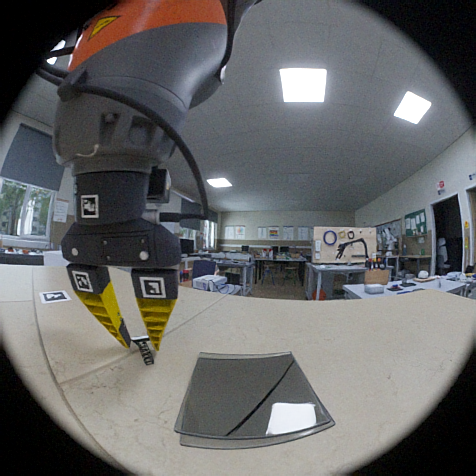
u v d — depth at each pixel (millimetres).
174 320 221
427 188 1770
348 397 60
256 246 8355
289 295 3316
